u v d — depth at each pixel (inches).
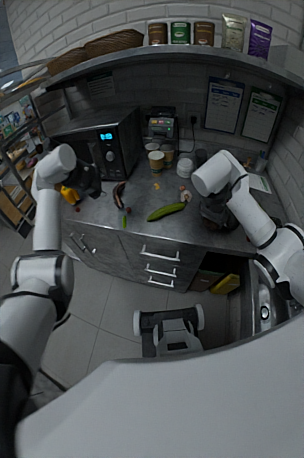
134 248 27.29
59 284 8.60
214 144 33.49
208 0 10.06
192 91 25.56
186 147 36.02
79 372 33.79
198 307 40.28
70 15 12.89
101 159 26.54
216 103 25.41
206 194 13.26
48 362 33.99
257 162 30.17
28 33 13.10
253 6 7.89
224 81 21.23
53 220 10.75
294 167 19.82
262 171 30.58
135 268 36.31
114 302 48.72
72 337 40.72
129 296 49.91
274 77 15.50
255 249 19.51
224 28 11.75
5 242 66.21
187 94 26.32
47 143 10.97
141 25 16.21
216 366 1.99
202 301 47.23
